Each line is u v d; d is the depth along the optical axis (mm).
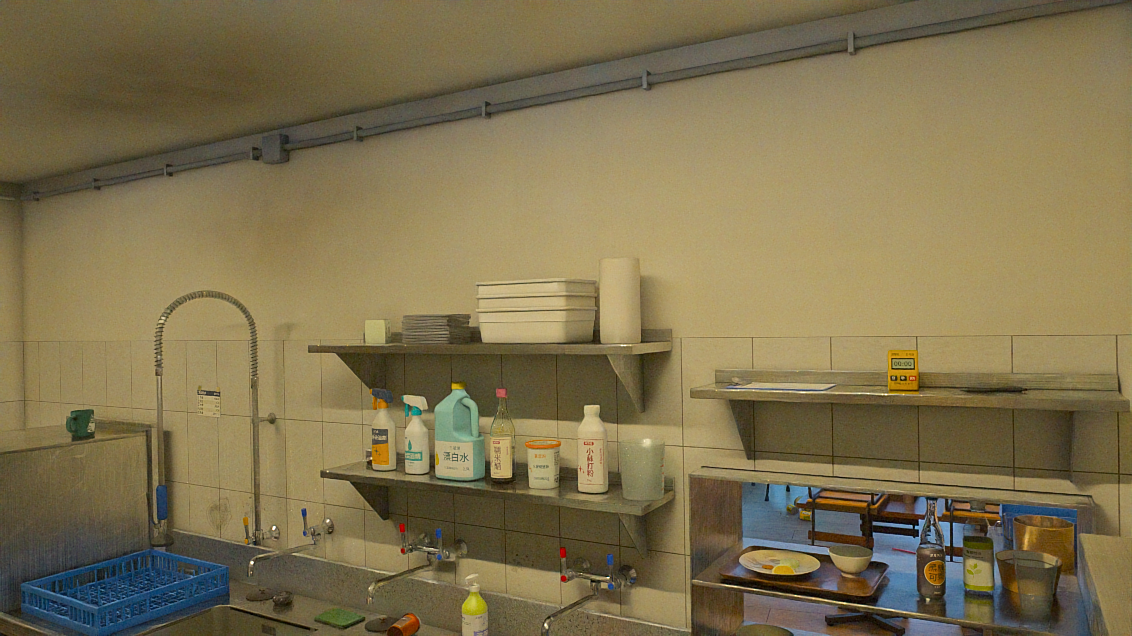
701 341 2118
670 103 2158
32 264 3859
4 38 1950
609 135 2252
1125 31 1638
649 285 2193
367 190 2722
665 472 2173
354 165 2753
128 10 1804
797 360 1990
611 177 2250
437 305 2570
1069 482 1696
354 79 2367
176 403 3274
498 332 2163
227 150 3098
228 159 3054
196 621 2708
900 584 1953
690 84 2128
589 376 2290
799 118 1983
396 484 2372
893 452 1877
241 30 1949
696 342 2125
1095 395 1563
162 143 3125
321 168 2835
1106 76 1656
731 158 2073
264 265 2992
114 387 3504
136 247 3411
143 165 3383
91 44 2013
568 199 2321
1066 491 1698
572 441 2320
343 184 2780
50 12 1800
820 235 1959
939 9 1818
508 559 2437
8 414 3841
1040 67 1717
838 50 1916
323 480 2840
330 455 2821
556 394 2346
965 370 1798
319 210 2841
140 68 2213
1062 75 1697
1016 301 1745
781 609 4897
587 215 2290
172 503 3295
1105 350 1661
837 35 1935
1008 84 1749
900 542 6272
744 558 2121
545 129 2359
